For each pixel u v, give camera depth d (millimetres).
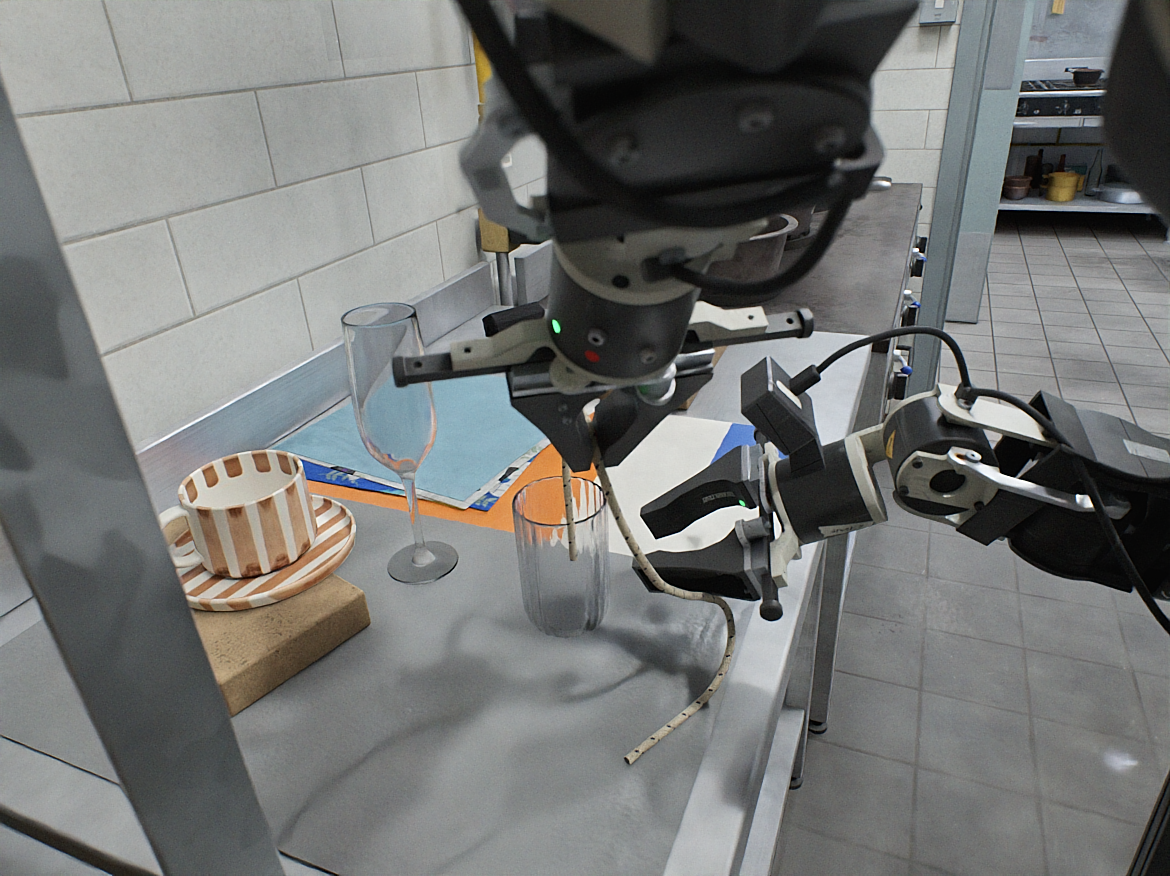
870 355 1075
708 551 489
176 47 739
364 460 815
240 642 533
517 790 455
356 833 436
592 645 559
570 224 174
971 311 3450
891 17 119
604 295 264
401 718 508
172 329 775
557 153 110
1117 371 2961
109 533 199
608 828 431
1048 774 1431
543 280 1385
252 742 497
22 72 620
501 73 100
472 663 549
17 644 592
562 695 519
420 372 313
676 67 124
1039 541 454
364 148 998
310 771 475
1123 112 91
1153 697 1576
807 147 157
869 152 168
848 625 1806
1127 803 1372
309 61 894
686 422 864
